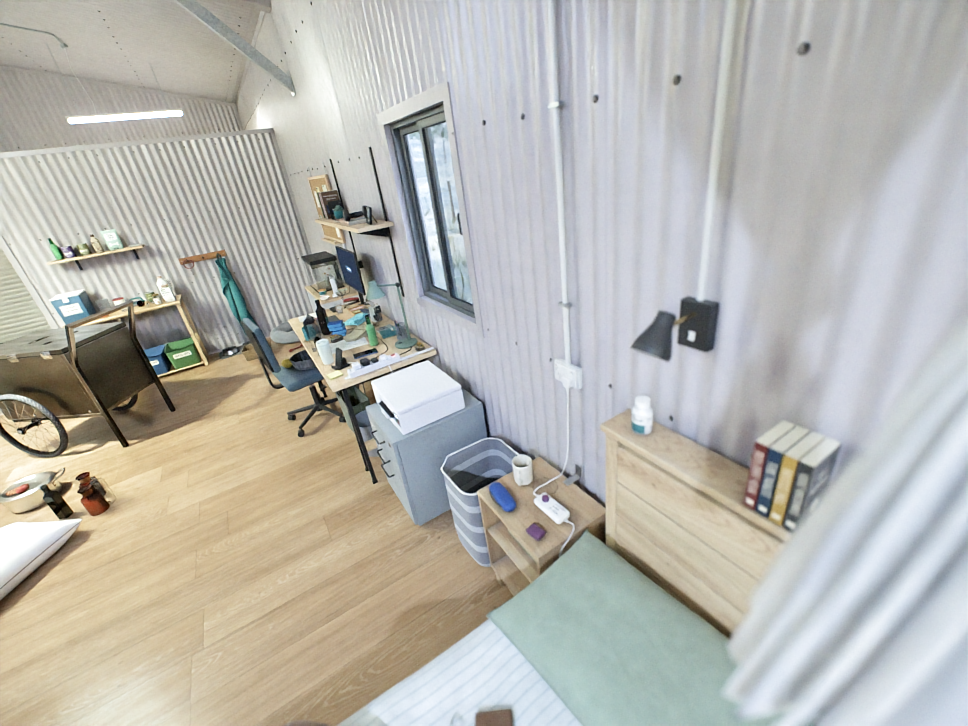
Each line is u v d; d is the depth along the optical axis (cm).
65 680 179.4
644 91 93.0
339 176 324.2
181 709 163.1
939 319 66.0
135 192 441.0
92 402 328.4
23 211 403.4
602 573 118.1
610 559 123.7
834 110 67.6
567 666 99.9
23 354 312.8
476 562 204.6
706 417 108.1
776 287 84.3
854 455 81.8
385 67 196.7
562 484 167.4
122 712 165.0
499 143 142.5
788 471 80.4
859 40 62.2
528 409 189.7
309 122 342.4
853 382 78.8
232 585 211.5
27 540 236.9
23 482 298.3
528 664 111.8
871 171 66.8
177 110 537.1
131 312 349.7
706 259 91.9
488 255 173.0
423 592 194.0
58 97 602.2
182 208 465.1
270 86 424.0
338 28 226.8
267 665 173.8
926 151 61.3
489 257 172.9
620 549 139.8
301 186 460.0
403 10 166.9
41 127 602.3
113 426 338.1
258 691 165.3
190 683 171.4
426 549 215.4
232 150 472.9
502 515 157.2
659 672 94.6
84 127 624.0
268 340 503.5
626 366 128.4
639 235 106.9
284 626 188.1
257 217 505.8
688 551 112.1
